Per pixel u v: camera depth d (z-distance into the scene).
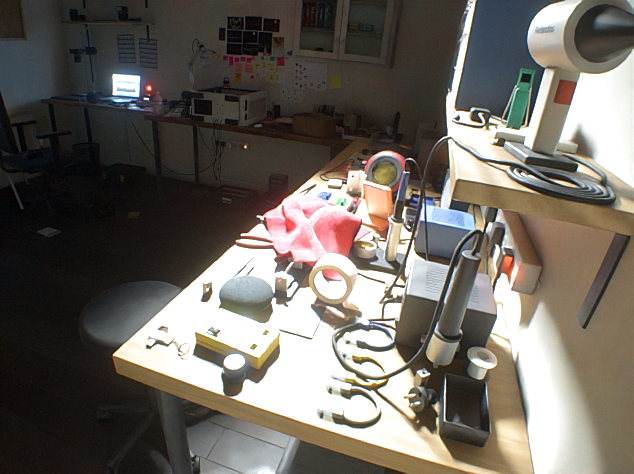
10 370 1.491
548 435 0.430
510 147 0.434
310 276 0.702
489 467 0.438
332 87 2.940
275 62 2.994
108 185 3.454
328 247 0.817
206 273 0.764
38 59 3.252
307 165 3.287
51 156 2.633
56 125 3.614
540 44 0.370
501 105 0.776
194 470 1.210
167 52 3.219
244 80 3.130
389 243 0.835
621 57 0.320
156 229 2.756
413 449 0.456
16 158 2.550
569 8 0.317
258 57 3.013
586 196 0.295
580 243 0.466
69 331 1.742
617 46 0.281
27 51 3.130
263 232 0.951
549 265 0.557
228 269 0.785
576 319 0.433
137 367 0.538
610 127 0.437
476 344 0.577
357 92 2.910
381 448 0.457
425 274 0.632
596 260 0.415
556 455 0.397
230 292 0.651
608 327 0.360
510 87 0.757
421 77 2.730
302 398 0.513
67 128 3.747
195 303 0.675
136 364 0.537
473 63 0.759
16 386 1.426
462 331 0.574
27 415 1.321
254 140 3.334
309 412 0.493
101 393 1.458
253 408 0.496
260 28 2.910
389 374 0.524
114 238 2.580
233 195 3.294
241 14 2.907
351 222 0.849
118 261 2.328
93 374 1.536
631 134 0.384
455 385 0.542
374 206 1.049
